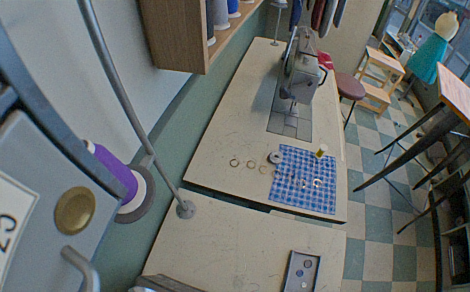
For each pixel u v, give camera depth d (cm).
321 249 46.9
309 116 77.1
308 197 56.3
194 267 44.4
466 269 70.2
